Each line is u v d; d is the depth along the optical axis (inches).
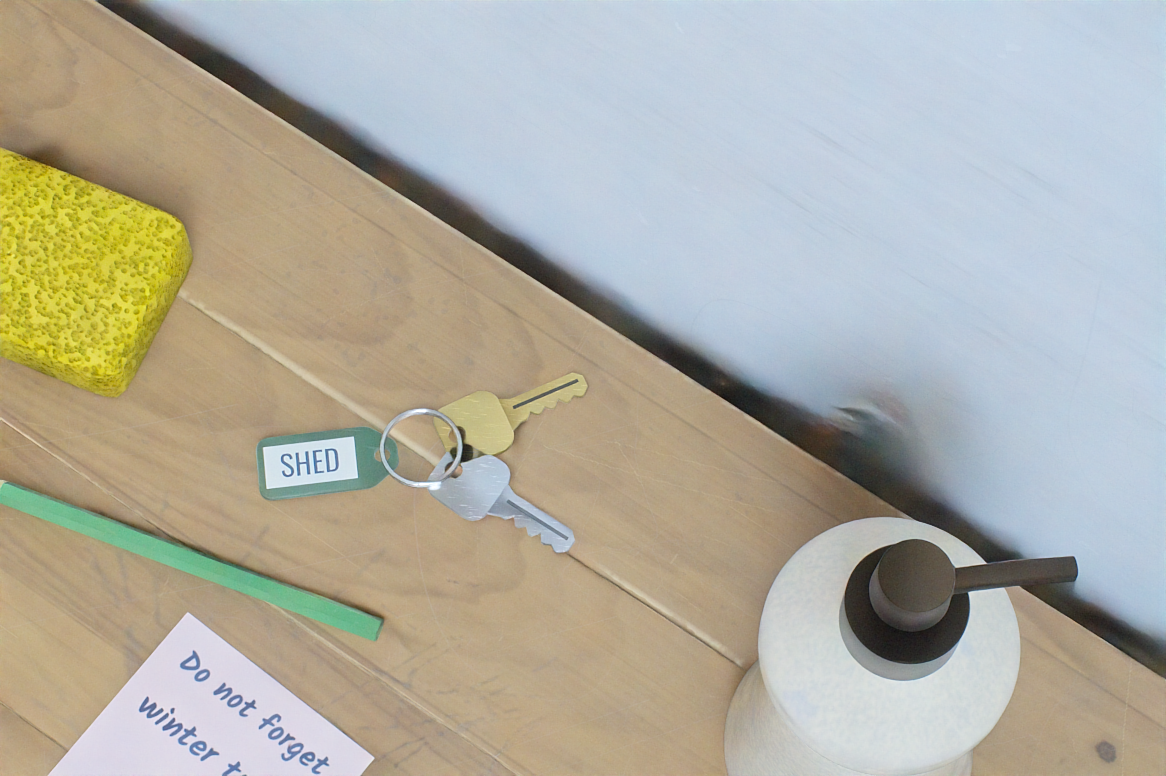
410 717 29.97
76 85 33.23
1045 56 22.52
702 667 30.18
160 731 29.86
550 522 30.79
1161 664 32.27
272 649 30.30
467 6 29.01
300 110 35.03
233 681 30.09
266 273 32.18
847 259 28.30
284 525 30.90
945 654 23.97
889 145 25.59
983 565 23.57
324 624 30.41
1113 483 28.80
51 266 31.01
